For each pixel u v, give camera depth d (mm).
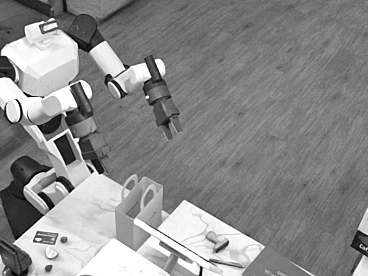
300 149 3586
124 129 3645
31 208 2940
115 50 4264
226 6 4793
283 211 3217
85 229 2146
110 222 2175
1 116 3681
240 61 4235
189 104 3852
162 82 1995
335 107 3900
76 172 2485
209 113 3795
